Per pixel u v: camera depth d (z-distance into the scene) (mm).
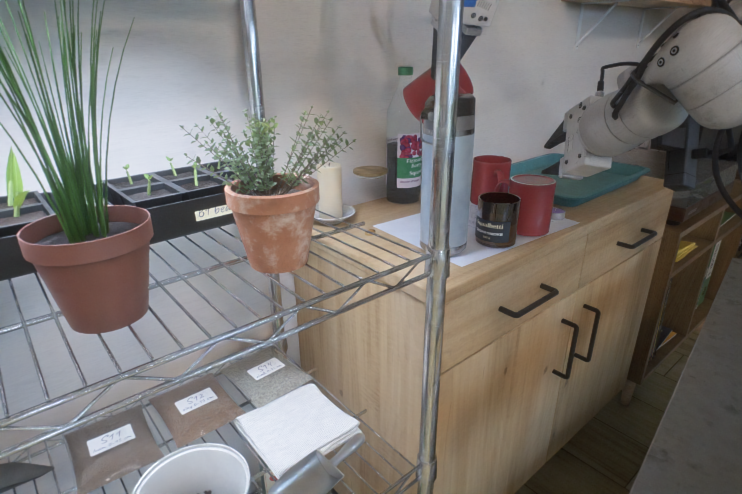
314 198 497
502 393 913
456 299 716
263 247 497
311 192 490
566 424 1207
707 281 1823
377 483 960
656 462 587
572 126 666
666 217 1236
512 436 1006
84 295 387
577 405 1219
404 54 1053
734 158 2253
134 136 749
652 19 1770
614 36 1625
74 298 388
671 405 679
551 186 840
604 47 1604
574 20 1442
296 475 660
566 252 912
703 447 608
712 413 663
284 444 721
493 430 936
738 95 415
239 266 941
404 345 770
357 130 1031
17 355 733
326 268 897
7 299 703
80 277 377
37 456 798
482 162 1003
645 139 540
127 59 712
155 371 891
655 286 1340
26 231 399
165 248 834
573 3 1412
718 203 1483
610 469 1310
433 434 675
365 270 793
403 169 1022
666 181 625
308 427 755
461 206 755
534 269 848
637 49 1763
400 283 545
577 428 1275
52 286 386
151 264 826
